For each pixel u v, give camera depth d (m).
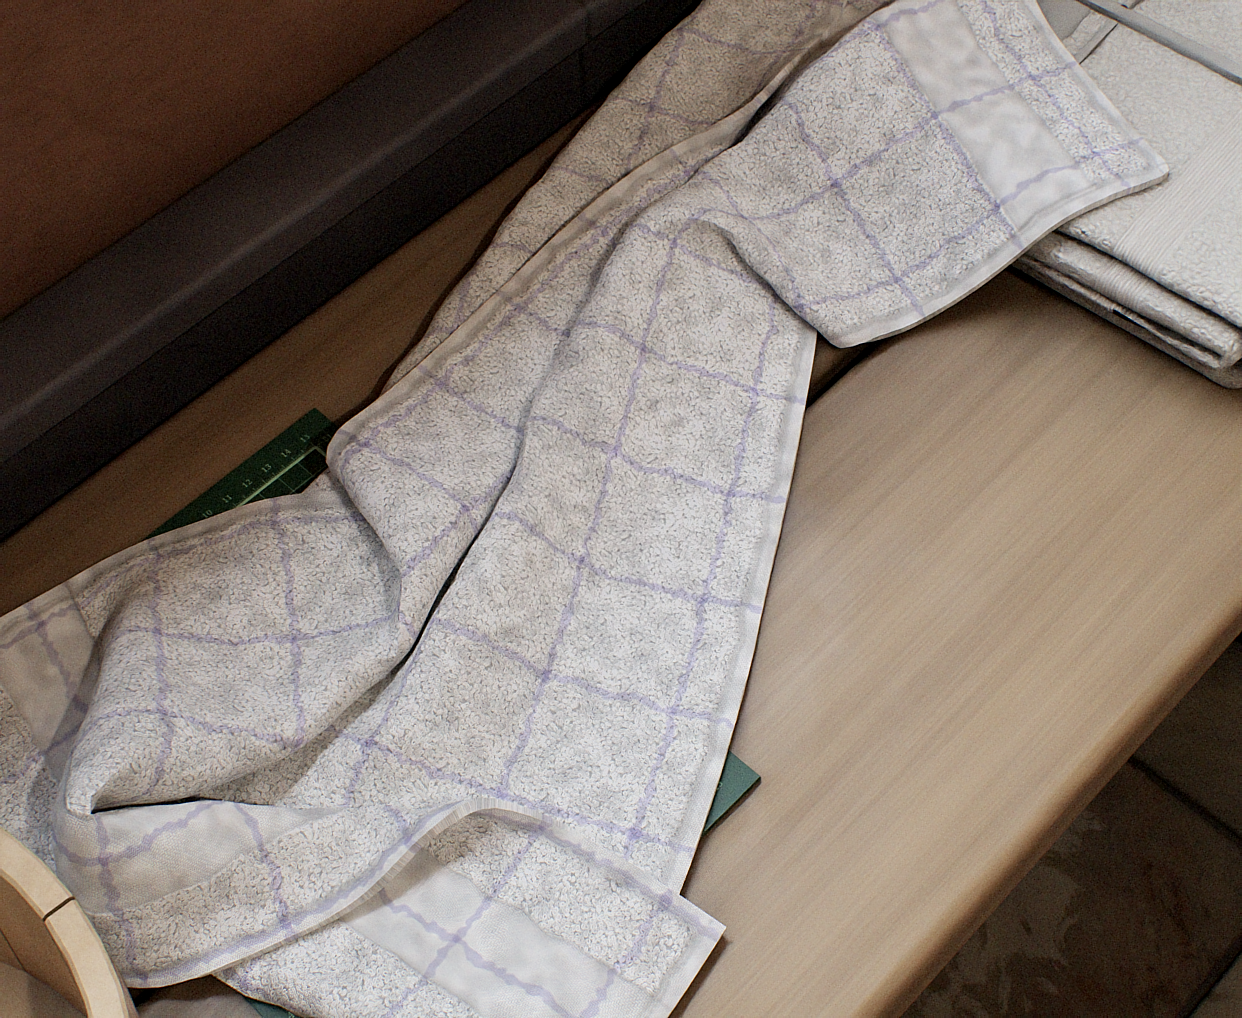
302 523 0.675
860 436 0.717
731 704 0.644
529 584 0.656
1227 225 0.720
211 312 0.733
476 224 0.787
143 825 0.573
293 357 0.748
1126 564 0.681
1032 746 0.639
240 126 0.750
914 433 0.717
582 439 0.693
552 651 0.653
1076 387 0.728
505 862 0.607
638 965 0.589
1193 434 0.714
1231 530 0.688
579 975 0.585
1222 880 1.096
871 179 0.754
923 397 0.727
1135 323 0.725
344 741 0.630
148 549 0.683
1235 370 0.715
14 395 0.688
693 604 0.670
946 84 0.757
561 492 0.681
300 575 0.664
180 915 0.584
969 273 0.740
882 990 0.592
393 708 0.629
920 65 0.758
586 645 0.657
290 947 0.590
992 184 0.735
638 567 0.680
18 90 0.653
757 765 0.638
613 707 0.644
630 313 0.718
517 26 0.797
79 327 0.706
